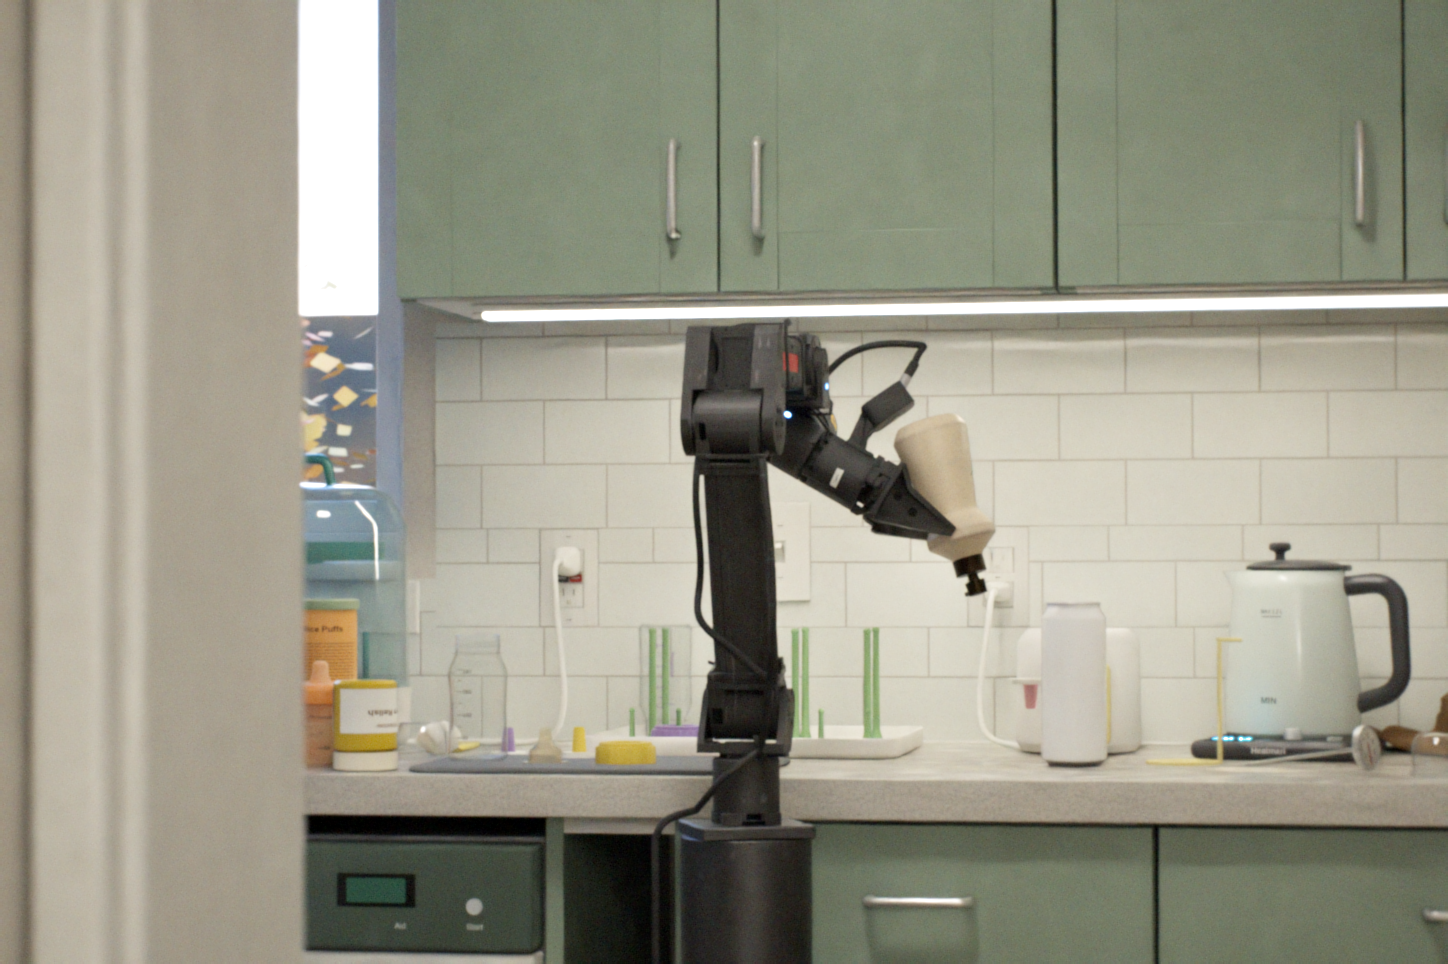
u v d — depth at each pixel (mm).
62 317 593
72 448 592
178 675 621
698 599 2925
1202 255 3322
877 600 3694
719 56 3432
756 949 2862
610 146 3435
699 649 3728
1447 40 3284
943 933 3099
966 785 3075
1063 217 3347
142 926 602
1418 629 3588
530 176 3449
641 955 3561
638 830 3174
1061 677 3254
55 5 594
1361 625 3599
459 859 3159
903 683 3686
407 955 3171
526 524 3767
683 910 2905
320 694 3287
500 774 3171
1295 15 3313
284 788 685
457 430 3784
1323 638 3397
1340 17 3303
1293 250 3306
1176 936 3061
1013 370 3673
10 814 590
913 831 3106
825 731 3661
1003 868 3091
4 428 589
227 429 650
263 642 672
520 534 3768
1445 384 3589
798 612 3709
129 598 602
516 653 3766
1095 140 3344
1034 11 3358
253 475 666
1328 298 3359
